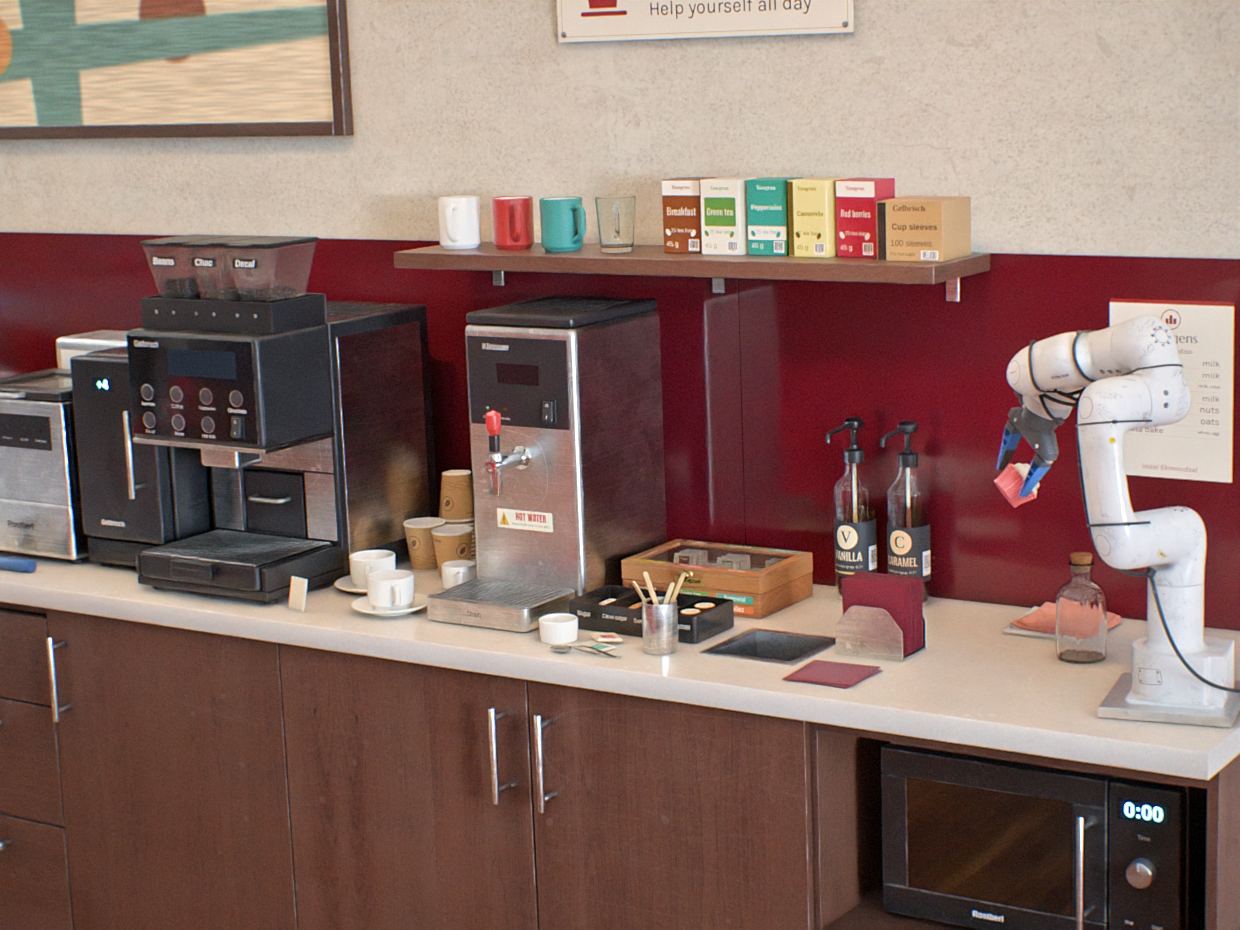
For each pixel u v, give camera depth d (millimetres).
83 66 4997
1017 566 3988
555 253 4190
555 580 4089
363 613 4127
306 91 4666
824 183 3907
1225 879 3277
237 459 4268
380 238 4646
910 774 3591
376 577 4156
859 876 3733
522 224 4283
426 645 3912
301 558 4259
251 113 4757
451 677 3933
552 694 3819
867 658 3711
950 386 3998
